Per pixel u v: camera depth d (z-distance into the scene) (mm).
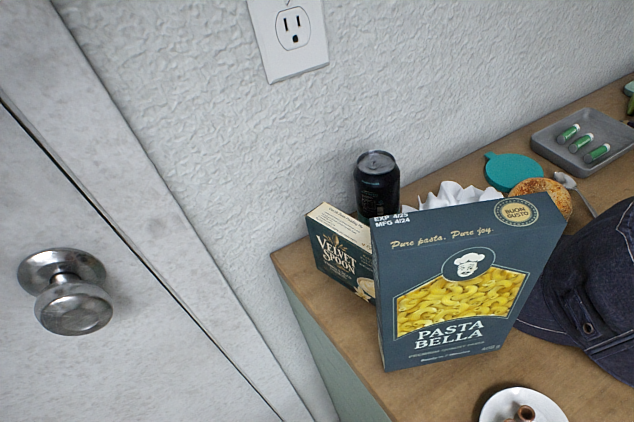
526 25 499
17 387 409
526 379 394
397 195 454
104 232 354
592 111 645
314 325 495
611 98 703
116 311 419
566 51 589
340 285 463
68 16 245
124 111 298
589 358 407
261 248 483
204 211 399
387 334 328
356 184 438
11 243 314
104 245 362
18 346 378
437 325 334
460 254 255
